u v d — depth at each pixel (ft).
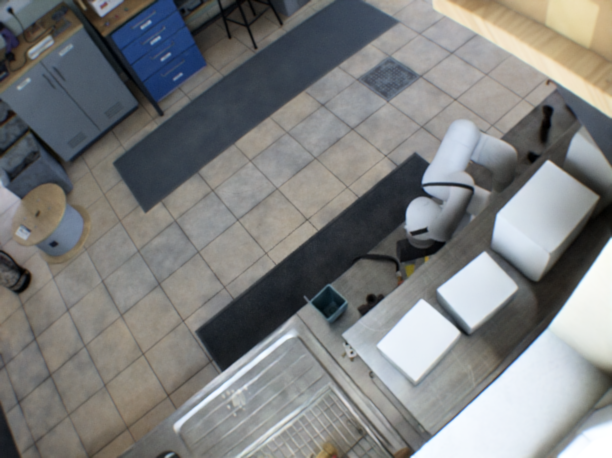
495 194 4.098
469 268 2.447
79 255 10.201
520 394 1.696
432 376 2.405
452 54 10.296
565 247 2.392
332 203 9.272
